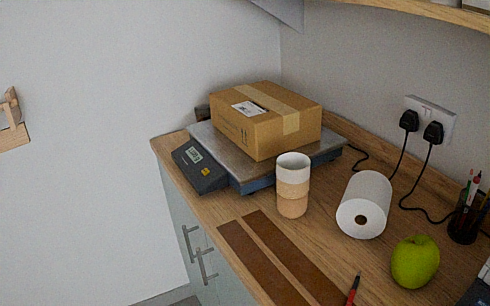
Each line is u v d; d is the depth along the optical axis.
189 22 0.965
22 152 0.857
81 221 1.069
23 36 0.717
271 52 1.165
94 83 0.899
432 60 0.635
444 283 0.482
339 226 0.626
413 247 0.463
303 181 0.631
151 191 1.171
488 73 0.509
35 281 1.056
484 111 0.547
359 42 0.825
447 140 0.634
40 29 0.737
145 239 1.250
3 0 0.632
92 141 0.975
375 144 0.854
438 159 0.705
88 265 1.161
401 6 0.412
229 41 1.064
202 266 0.751
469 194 0.542
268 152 0.771
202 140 0.883
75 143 0.946
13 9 0.663
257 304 0.582
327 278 0.540
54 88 0.837
